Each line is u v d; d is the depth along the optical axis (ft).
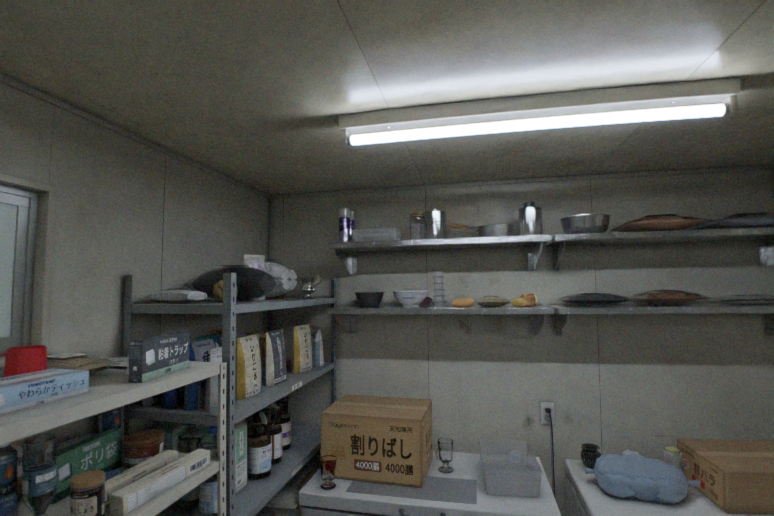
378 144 5.577
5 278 3.709
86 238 4.371
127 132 4.914
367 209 8.014
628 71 3.675
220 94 4.067
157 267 5.395
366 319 7.855
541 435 7.015
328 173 6.947
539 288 7.205
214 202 6.663
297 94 4.105
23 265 3.853
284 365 6.238
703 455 5.328
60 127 4.091
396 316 7.732
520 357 7.189
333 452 6.082
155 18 2.879
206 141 5.356
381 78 3.812
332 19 2.950
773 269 6.411
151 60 3.419
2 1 2.614
